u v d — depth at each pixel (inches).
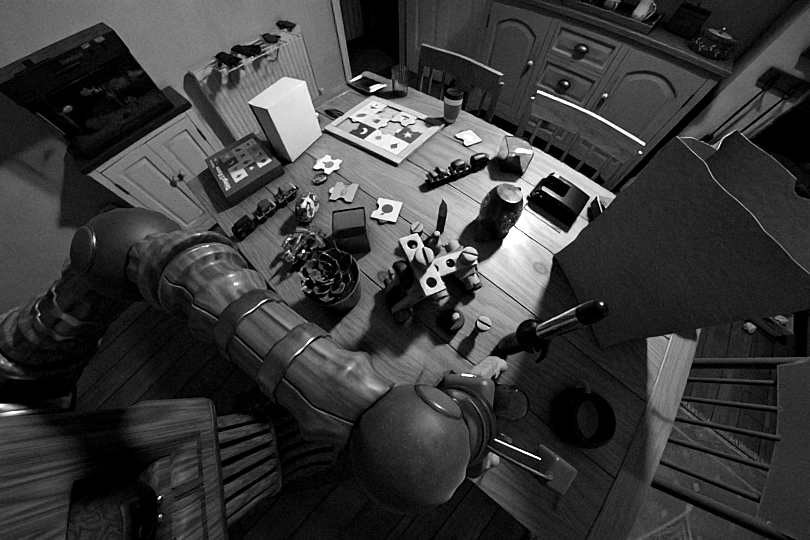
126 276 6.64
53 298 7.29
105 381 44.96
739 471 36.01
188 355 47.75
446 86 88.03
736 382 18.59
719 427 17.58
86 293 7.14
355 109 33.11
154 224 7.32
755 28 35.35
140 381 45.23
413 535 35.27
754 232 8.55
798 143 40.27
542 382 18.74
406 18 78.02
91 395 43.63
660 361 18.95
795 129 39.43
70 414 9.03
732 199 9.05
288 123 25.69
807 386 13.98
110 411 10.75
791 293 7.87
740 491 13.89
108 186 37.93
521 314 21.14
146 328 50.15
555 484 5.92
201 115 52.52
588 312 9.40
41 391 9.56
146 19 35.41
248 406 36.50
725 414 40.55
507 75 61.95
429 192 26.82
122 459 10.30
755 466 14.14
